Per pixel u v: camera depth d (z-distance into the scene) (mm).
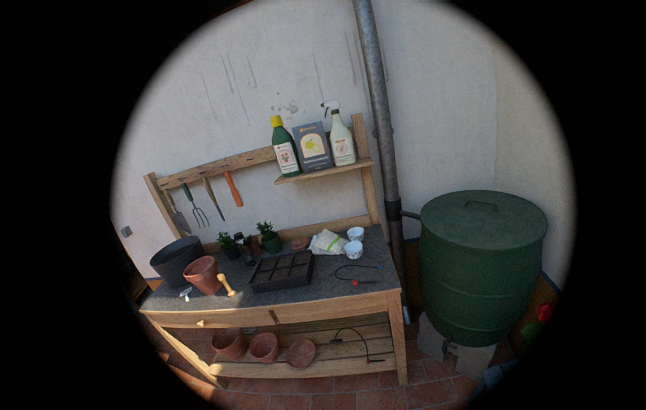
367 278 774
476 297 682
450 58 844
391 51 842
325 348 1170
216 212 1199
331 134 877
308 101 940
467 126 975
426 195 1140
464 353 943
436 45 823
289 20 786
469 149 1024
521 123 792
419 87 906
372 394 1058
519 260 608
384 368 999
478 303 692
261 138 1014
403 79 893
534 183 794
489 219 712
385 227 1232
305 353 1156
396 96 926
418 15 768
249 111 957
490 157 1039
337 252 921
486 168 1066
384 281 742
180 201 1169
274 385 1195
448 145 1019
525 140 794
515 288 637
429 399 960
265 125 987
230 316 803
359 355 1097
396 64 866
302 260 895
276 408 1056
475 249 630
